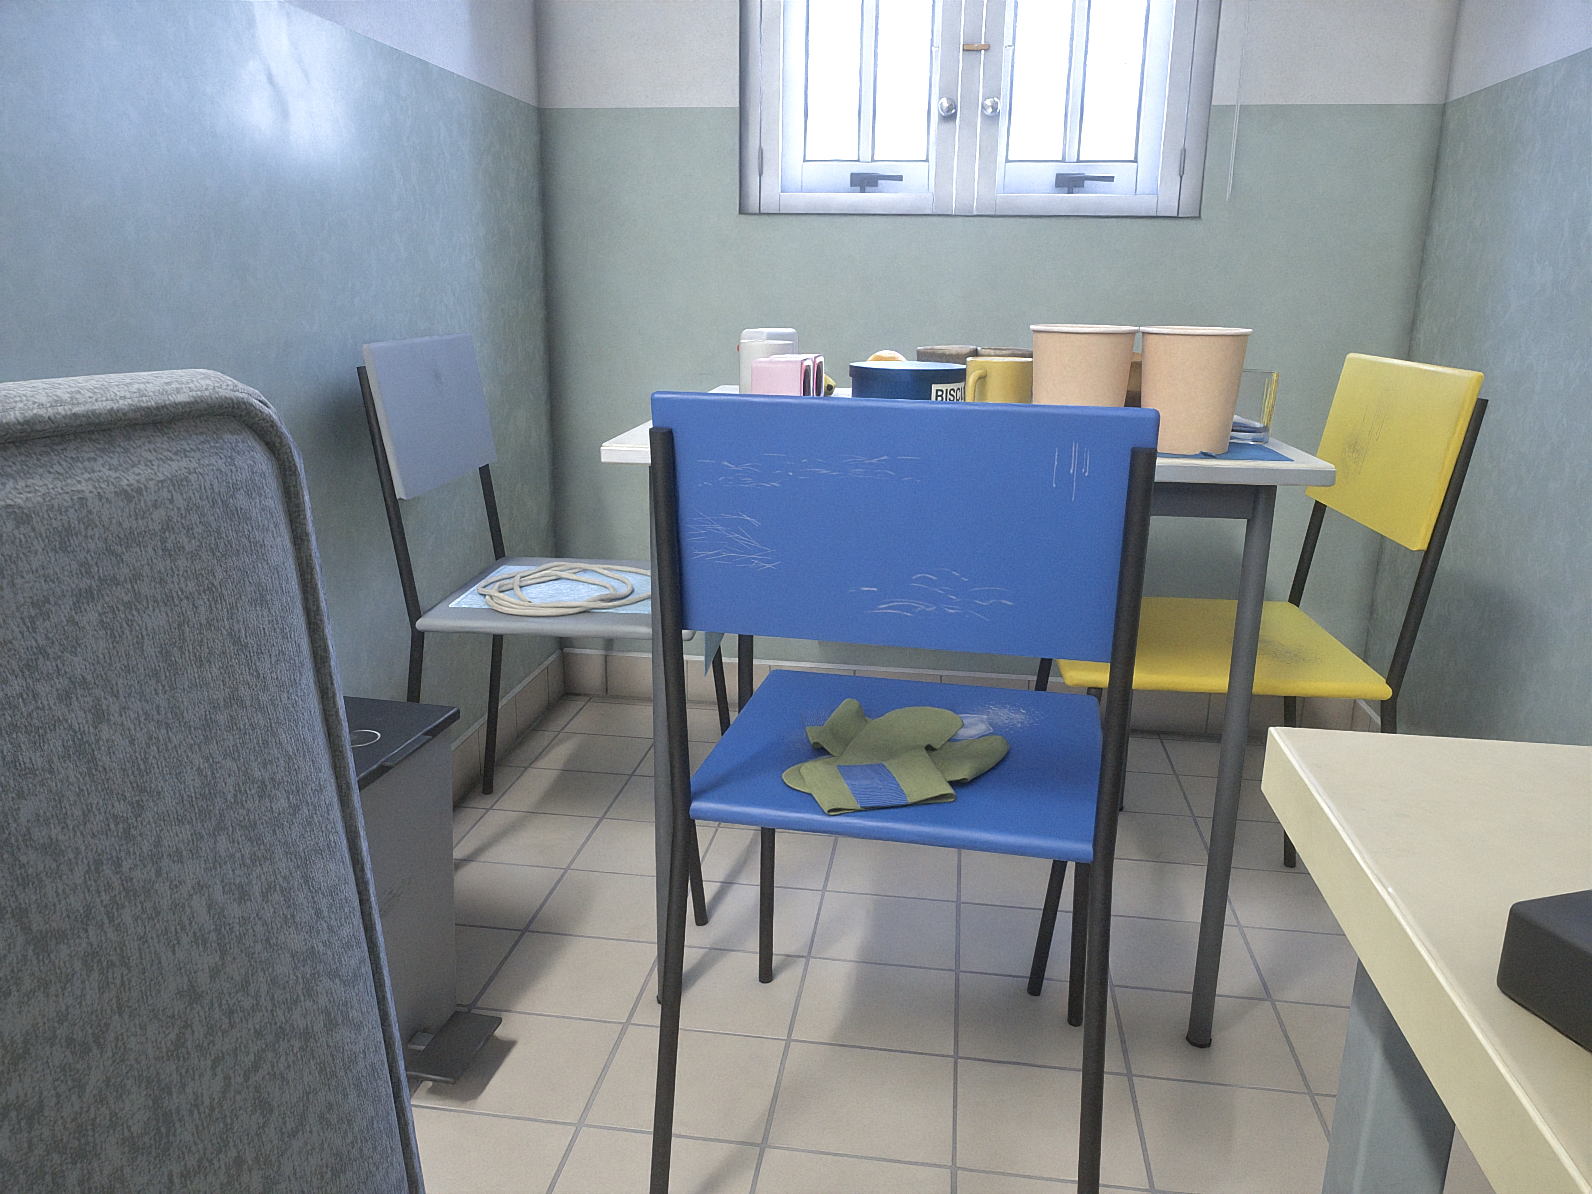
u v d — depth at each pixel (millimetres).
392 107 1762
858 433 920
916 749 1150
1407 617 1407
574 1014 1504
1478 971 314
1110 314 2298
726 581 998
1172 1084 1389
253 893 250
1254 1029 1495
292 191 1514
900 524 943
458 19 1969
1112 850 999
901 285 2341
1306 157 2180
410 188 1831
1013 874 1879
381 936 308
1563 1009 285
